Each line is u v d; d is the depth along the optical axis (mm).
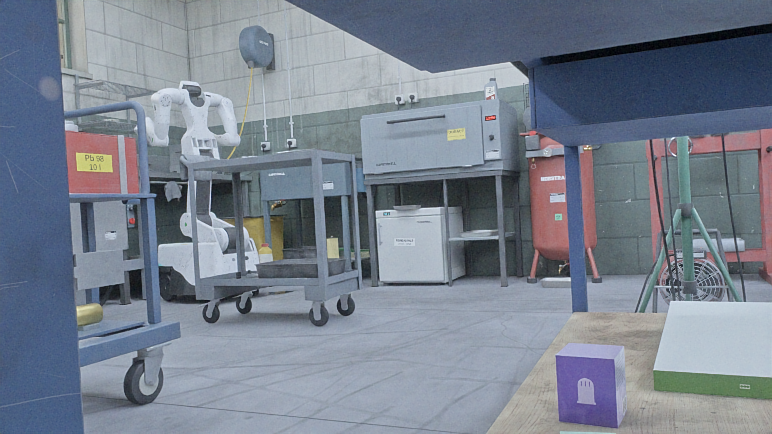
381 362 2115
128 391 1733
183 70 5466
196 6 5486
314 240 5081
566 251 3813
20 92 216
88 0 4573
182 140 4135
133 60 4945
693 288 1958
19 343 212
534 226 3953
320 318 2840
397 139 4095
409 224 4125
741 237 3840
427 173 4055
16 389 210
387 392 1763
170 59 5325
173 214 5272
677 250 2316
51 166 226
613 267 4149
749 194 3814
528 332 2467
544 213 3858
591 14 507
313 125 5045
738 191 3837
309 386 1869
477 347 2257
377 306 3356
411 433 1431
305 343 2497
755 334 1217
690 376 987
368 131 4179
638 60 1218
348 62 4897
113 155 1808
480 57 634
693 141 3556
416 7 465
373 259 4217
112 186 1800
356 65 4869
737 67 1150
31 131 219
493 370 1933
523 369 1925
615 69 1236
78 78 4424
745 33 1278
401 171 4129
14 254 211
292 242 5169
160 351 1808
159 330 1815
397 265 4171
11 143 212
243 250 3410
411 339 2459
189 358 2342
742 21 554
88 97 4534
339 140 4954
